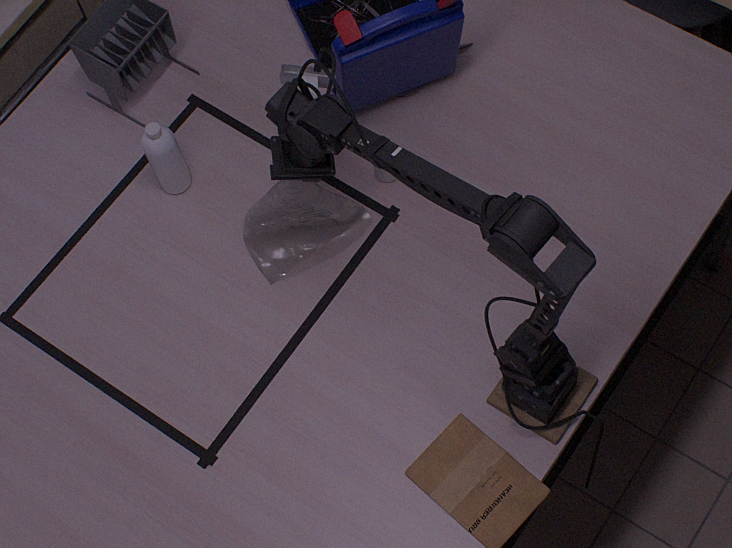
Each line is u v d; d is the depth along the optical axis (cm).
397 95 252.3
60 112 257.1
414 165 184.3
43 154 253.2
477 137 246.7
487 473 217.2
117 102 250.8
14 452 226.7
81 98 258.2
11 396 231.4
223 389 228.6
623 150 242.9
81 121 255.8
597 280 231.8
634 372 308.2
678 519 292.2
